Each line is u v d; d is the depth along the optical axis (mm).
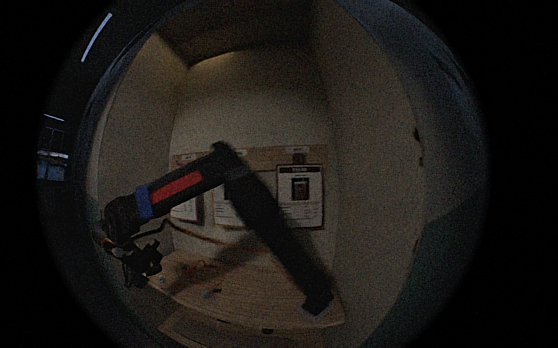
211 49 587
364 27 119
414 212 113
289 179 436
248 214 170
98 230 114
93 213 235
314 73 512
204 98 599
